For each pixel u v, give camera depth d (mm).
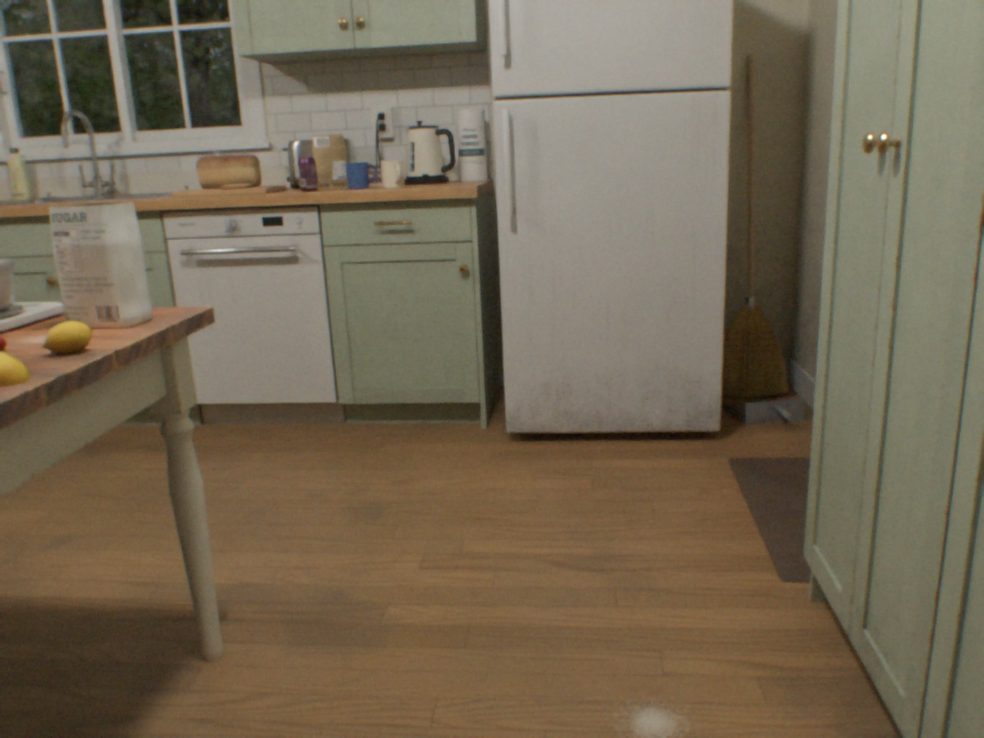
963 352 1047
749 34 3144
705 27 2467
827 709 1480
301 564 2098
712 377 2762
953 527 1082
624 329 2744
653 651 1678
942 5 1099
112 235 1362
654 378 2781
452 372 3022
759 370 3267
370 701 1559
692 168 2583
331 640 1762
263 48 3007
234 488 2602
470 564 2065
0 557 2190
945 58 1095
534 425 2865
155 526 2349
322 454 2870
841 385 1566
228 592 1974
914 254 1215
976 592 1034
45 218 2988
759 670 1601
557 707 1521
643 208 2630
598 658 1663
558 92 2557
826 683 1552
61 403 1204
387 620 1831
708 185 2593
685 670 1612
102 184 3421
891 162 1276
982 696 1018
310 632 1795
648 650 1682
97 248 1363
